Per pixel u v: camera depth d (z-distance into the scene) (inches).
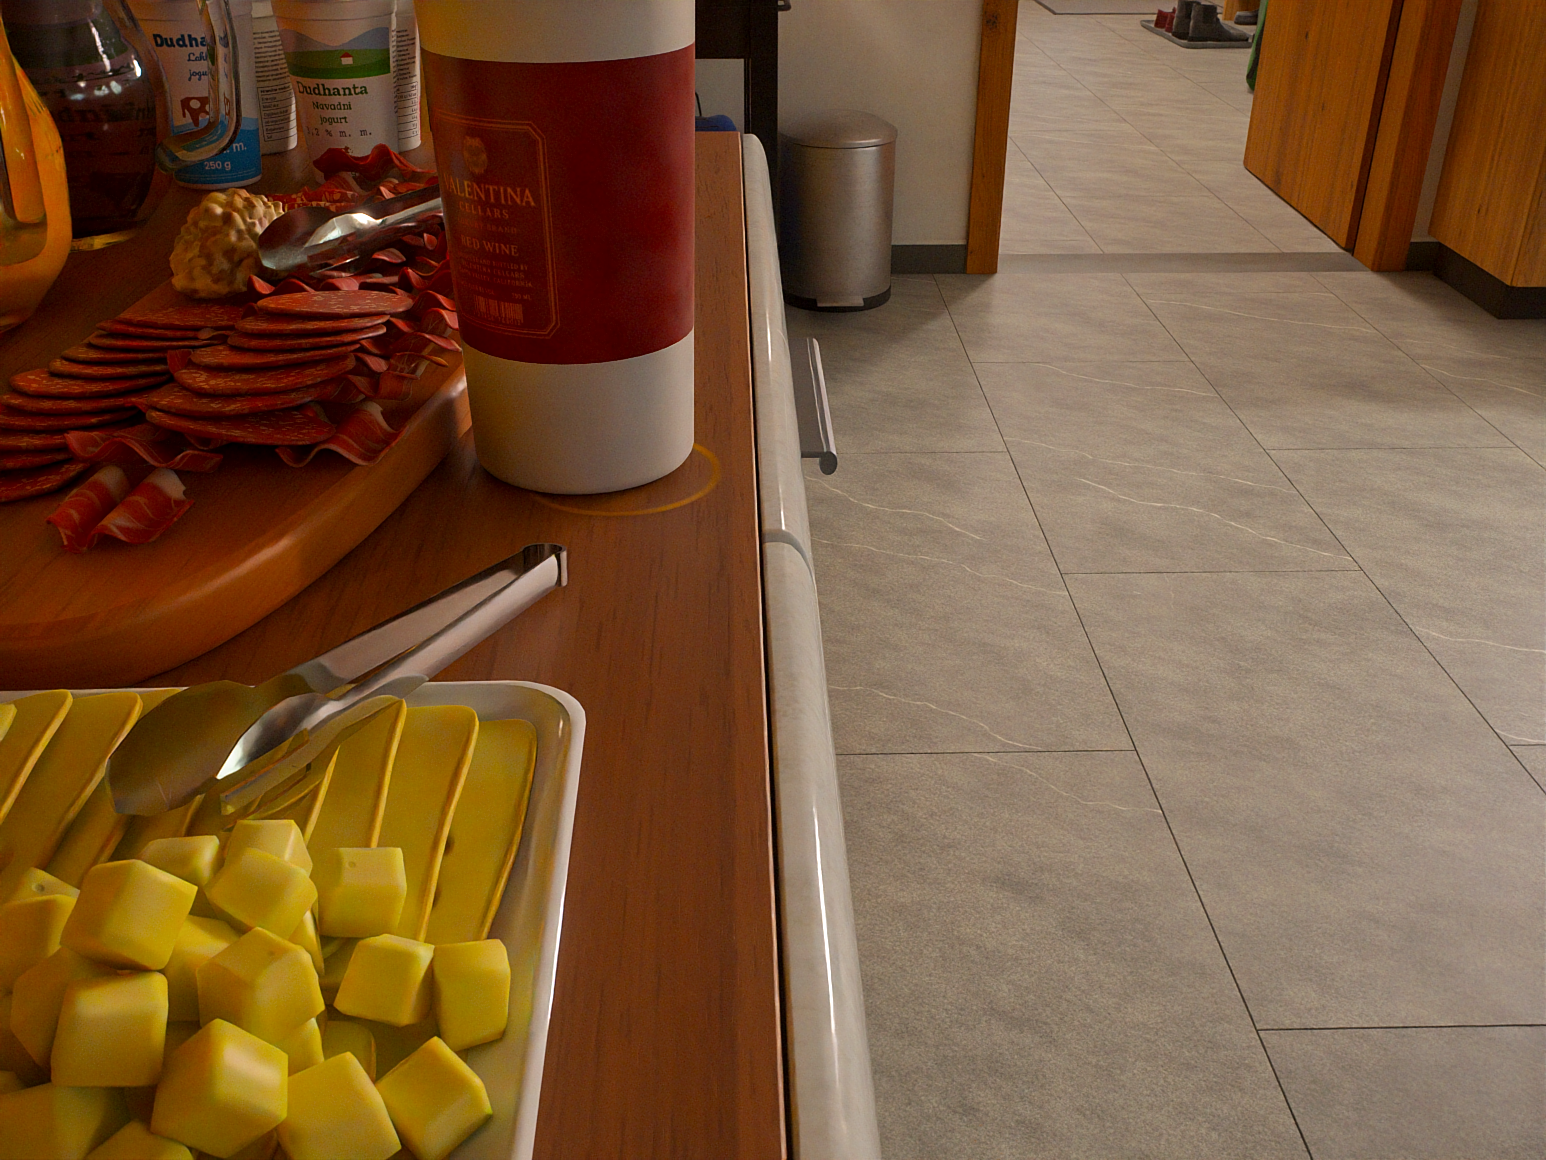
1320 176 150.83
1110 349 118.91
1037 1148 49.05
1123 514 91.88
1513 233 121.80
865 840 63.31
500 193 16.66
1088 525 90.49
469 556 17.21
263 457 17.58
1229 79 229.18
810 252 124.99
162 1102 8.38
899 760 68.53
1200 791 66.52
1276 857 62.45
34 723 12.63
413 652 13.26
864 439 102.28
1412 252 137.56
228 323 21.30
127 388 18.61
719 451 19.97
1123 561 86.29
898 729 70.78
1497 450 101.02
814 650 15.99
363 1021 10.24
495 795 12.37
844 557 86.58
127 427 18.19
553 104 16.07
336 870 10.46
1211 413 106.81
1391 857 62.50
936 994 55.26
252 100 32.36
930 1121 50.01
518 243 16.90
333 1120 8.56
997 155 131.80
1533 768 68.23
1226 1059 52.52
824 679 16.03
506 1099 9.45
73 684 14.28
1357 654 77.14
